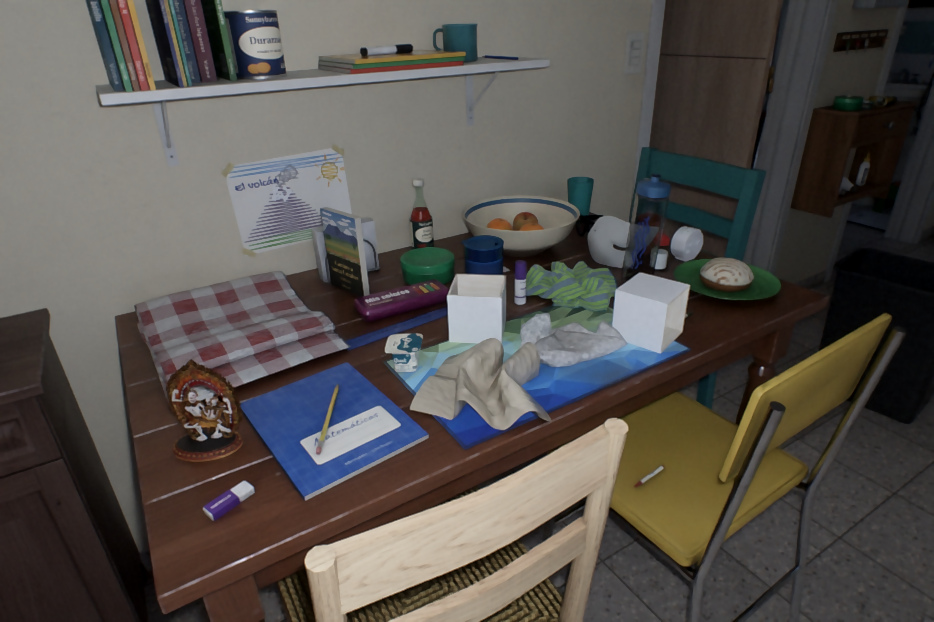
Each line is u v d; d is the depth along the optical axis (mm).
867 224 3756
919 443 1915
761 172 1480
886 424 2006
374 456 820
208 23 1127
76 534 1081
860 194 2527
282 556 709
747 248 2731
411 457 830
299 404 937
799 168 2513
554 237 1422
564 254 1510
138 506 1476
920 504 1683
